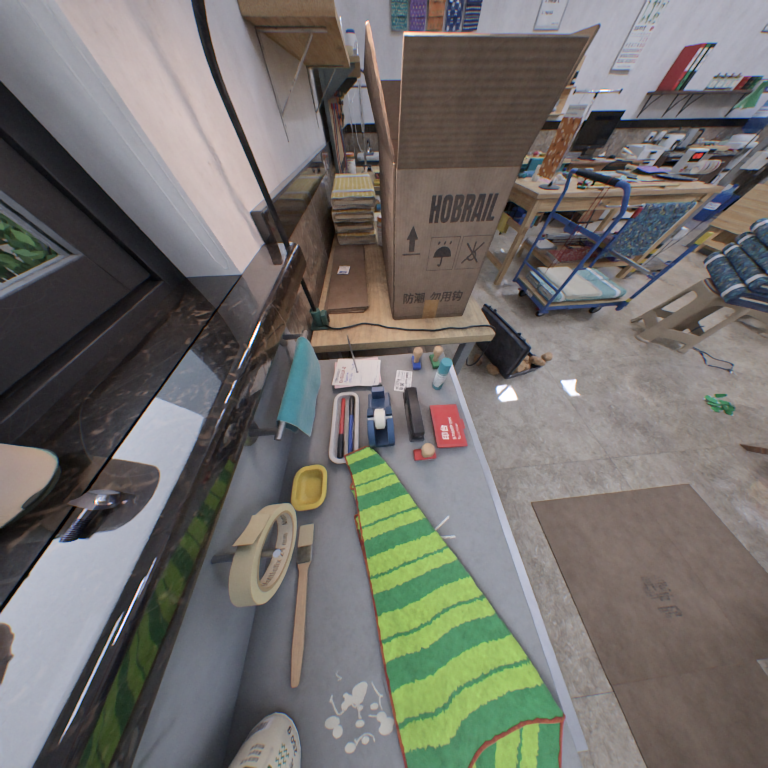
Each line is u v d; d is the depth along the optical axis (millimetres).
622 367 1511
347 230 922
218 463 183
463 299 581
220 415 192
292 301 371
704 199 1678
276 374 362
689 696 666
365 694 227
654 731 629
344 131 2133
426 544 293
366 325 613
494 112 280
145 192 249
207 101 300
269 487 315
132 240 269
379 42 2127
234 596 190
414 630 245
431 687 220
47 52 171
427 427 416
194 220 277
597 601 795
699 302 1382
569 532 924
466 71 243
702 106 2709
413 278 510
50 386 193
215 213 298
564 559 869
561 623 765
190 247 305
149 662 123
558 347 1640
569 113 1339
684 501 994
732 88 2601
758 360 1543
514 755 204
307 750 207
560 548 891
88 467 160
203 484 167
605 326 1792
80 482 153
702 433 1203
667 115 2751
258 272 349
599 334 1730
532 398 1356
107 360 228
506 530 334
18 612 114
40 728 92
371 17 2012
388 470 358
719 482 1047
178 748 165
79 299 221
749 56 2405
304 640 249
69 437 174
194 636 184
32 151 193
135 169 232
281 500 340
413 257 465
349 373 483
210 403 194
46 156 202
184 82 263
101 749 101
